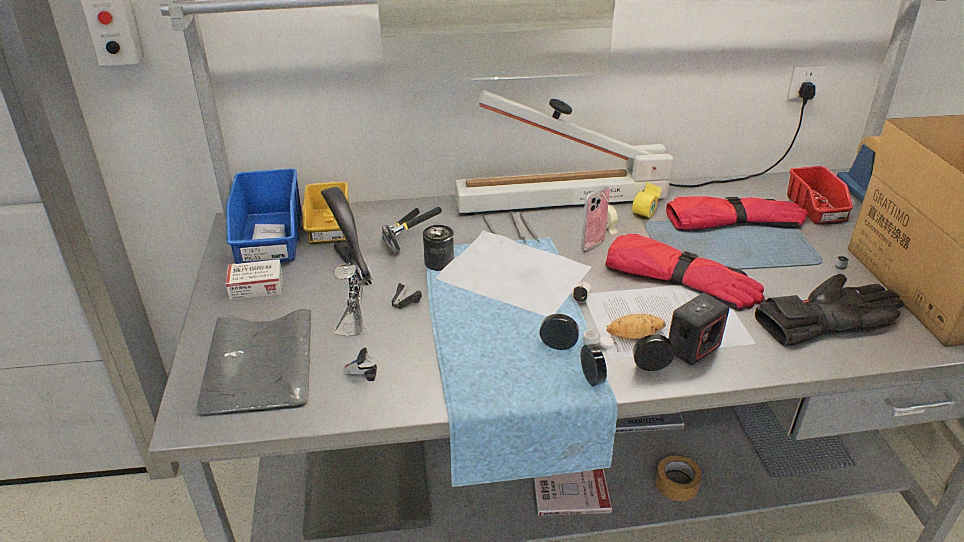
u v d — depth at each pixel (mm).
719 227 1801
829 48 1886
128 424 2041
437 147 1896
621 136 1951
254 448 1260
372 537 1795
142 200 1864
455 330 1484
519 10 1551
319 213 1862
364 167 1900
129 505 2101
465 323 1502
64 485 2157
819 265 1672
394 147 1880
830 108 1988
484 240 1752
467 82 1808
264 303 1566
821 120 2006
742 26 1821
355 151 1871
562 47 1790
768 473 1946
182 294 2041
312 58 1722
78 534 2018
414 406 1318
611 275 1643
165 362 2167
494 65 1793
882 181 1577
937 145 1599
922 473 2176
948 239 1400
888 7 1842
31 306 1804
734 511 1849
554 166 1975
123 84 1692
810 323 1447
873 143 1877
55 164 1587
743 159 2043
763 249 1720
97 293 1787
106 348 1884
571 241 1758
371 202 1914
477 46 1760
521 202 1853
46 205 1638
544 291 1588
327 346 1452
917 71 1958
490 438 1313
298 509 1863
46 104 1525
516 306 1547
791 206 1833
